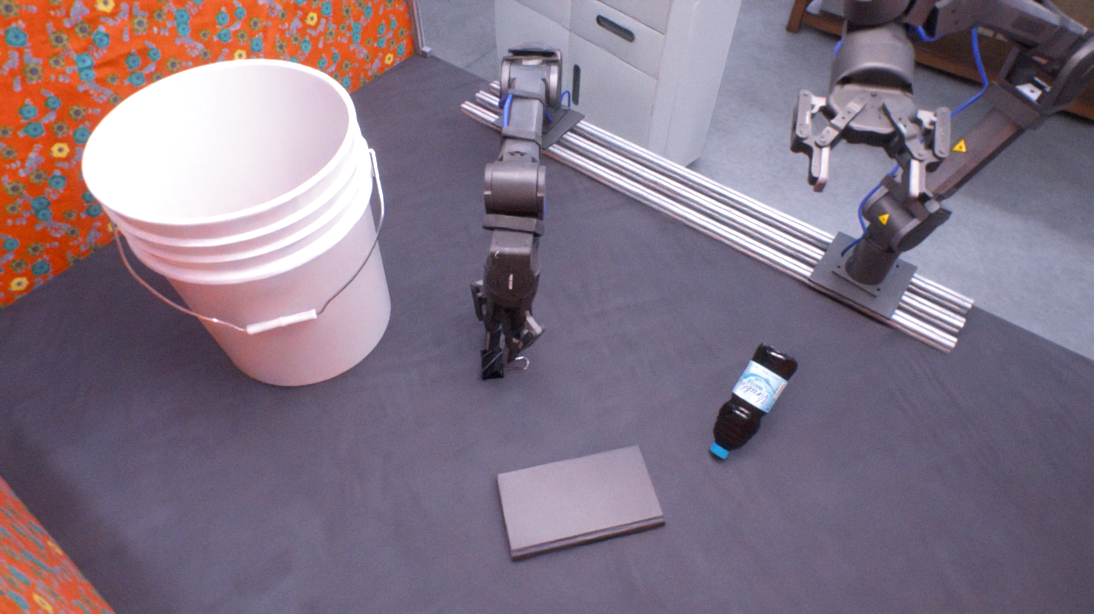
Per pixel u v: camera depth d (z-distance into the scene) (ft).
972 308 3.497
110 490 2.827
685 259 3.700
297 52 4.148
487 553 2.675
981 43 9.839
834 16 10.301
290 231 2.385
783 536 2.729
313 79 2.753
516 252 2.415
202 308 2.672
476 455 2.944
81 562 2.638
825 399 3.140
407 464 2.914
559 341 3.338
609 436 3.008
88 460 2.912
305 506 2.790
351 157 2.542
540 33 7.730
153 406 3.084
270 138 3.060
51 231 3.449
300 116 2.956
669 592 2.587
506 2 7.895
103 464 2.901
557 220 3.886
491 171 2.475
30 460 2.909
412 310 3.455
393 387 3.160
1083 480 2.895
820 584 2.611
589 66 7.397
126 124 2.599
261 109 2.942
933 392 3.170
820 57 10.301
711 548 2.695
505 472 2.894
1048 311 7.158
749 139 8.993
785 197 8.267
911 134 1.942
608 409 3.096
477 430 3.021
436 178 4.110
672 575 2.627
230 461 2.915
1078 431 3.046
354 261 2.793
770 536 2.728
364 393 3.138
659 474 2.895
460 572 2.627
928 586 2.610
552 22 7.465
